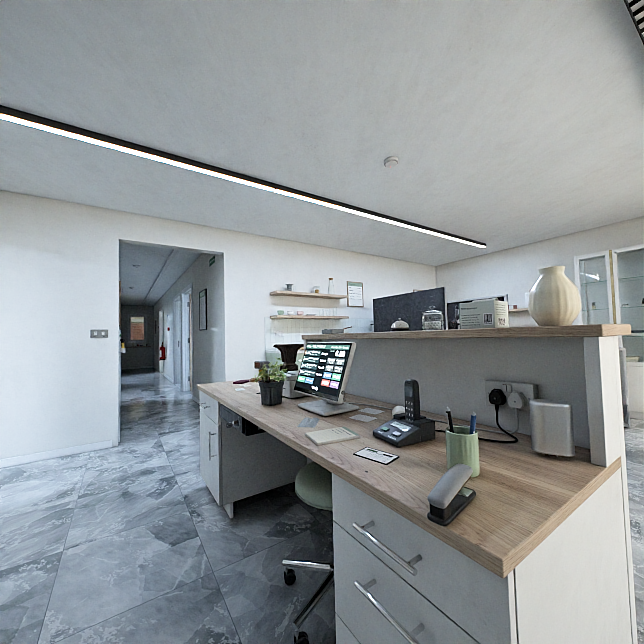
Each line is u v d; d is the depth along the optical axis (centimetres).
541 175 266.8
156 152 216.6
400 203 316.6
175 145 212.7
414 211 338.2
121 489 215.8
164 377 857.6
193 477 231.7
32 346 274.6
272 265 412.4
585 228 410.0
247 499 198.1
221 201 301.3
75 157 223.6
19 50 140.9
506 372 100.3
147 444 307.9
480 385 107.6
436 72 158.6
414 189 286.7
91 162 230.3
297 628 100.4
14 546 158.0
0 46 138.8
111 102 173.0
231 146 215.4
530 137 214.0
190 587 129.0
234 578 133.2
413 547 58.5
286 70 155.1
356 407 129.8
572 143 222.1
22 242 274.2
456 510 53.9
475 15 130.6
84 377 294.3
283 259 422.2
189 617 115.1
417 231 404.7
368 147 220.6
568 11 129.9
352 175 258.7
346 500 75.9
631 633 75.7
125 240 321.5
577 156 239.0
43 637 108.7
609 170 261.3
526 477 67.0
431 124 198.0
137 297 952.8
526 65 155.8
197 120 189.0
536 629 48.0
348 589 75.2
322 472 120.8
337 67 154.2
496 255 516.2
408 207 327.1
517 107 184.9
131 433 346.0
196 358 512.8
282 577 133.1
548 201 321.0
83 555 150.0
